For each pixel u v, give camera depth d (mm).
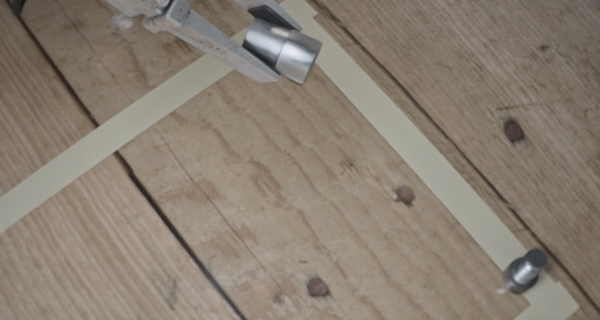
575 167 748
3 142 768
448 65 792
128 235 729
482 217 730
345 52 799
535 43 802
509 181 743
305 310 700
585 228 724
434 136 762
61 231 731
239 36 808
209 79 789
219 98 781
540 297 699
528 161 751
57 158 760
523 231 724
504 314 694
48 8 828
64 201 743
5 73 798
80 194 745
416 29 809
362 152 757
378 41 804
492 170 748
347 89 782
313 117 772
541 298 699
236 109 776
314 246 723
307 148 759
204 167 754
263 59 511
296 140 763
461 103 775
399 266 714
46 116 778
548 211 731
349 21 813
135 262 719
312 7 820
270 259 719
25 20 823
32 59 804
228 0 826
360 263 716
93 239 728
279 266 716
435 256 717
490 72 789
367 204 737
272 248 723
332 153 757
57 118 777
